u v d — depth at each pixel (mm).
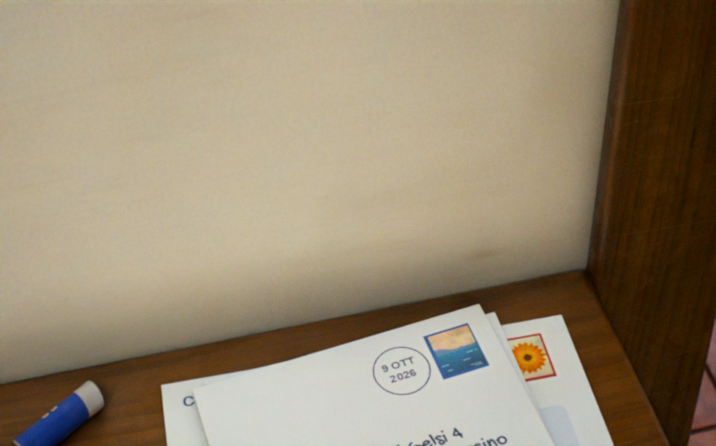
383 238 683
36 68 574
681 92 653
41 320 659
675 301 744
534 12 622
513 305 704
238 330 696
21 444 622
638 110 653
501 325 694
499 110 652
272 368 665
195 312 681
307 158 640
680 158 679
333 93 621
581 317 697
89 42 573
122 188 623
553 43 636
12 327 657
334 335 690
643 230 704
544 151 675
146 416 653
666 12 621
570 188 695
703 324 763
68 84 583
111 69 584
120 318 671
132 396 662
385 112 635
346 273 691
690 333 764
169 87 597
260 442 632
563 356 674
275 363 677
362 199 664
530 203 694
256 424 640
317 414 644
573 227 713
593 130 675
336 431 636
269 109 618
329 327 694
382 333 682
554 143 674
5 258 631
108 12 567
